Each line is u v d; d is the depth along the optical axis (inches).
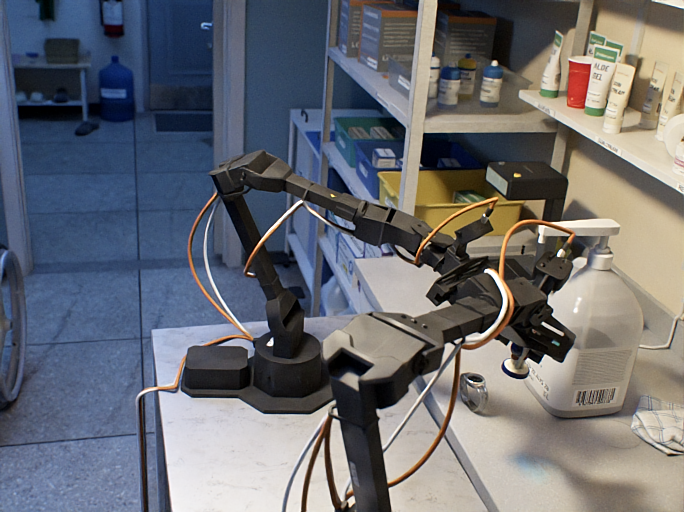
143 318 140.55
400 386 32.14
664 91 72.17
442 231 90.34
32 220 175.52
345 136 111.66
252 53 144.75
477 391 63.59
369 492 36.47
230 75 144.89
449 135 122.24
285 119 151.36
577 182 87.14
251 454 53.26
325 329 68.69
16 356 121.16
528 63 96.84
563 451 57.41
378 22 99.59
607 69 70.39
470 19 98.46
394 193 90.59
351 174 108.71
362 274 81.41
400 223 53.12
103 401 118.10
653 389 65.49
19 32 240.30
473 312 38.39
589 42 78.49
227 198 55.00
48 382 121.50
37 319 137.91
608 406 61.04
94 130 237.51
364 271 81.88
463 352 68.81
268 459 52.91
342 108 153.06
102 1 238.28
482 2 108.80
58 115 249.11
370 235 54.23
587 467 55.97
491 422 60.00
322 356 32.95
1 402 109.89
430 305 76.15
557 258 46.75
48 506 98.18
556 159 86.87
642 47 75.03
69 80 249.39
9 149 141.34
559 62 75.81
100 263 158.79
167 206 187.80
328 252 121.35
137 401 59.01
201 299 148.14
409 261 54.65
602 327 57.69
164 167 212.12
